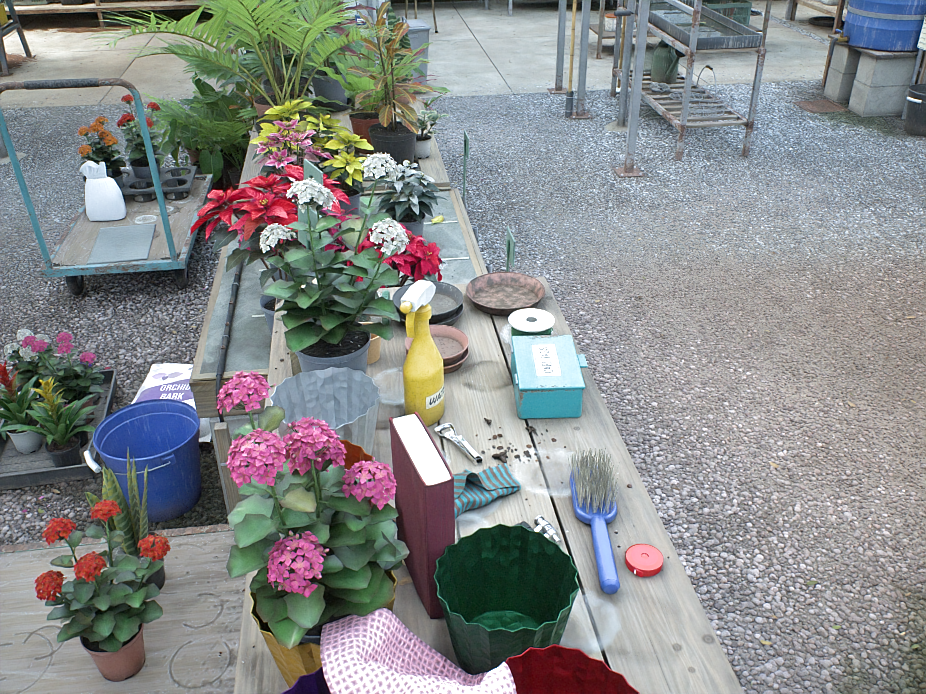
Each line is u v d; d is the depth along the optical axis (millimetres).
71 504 2513
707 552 2327
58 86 2960
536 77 6615
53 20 8693
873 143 5221
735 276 3725
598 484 1259
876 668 2006
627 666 1052
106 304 3559
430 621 1114
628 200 4470
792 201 4446
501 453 1396
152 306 3536
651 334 3313
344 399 1412
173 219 3792
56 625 1875
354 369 1474
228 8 2780
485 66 6925
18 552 2064
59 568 2019
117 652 1691
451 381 1592
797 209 4350
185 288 3675
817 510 2463
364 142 2872
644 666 1052
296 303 1433
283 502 849
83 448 2725
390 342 1712
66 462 2596
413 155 3356
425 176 2684
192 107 4443
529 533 1070
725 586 2216
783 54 7177
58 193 4632
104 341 3301
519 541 1084
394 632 969
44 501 2527
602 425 1471
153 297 3597
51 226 4255
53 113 5903
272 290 1479
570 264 3841
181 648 1820
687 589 1157
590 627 1104
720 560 2297
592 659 909
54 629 1866
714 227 4170
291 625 900
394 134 3282
